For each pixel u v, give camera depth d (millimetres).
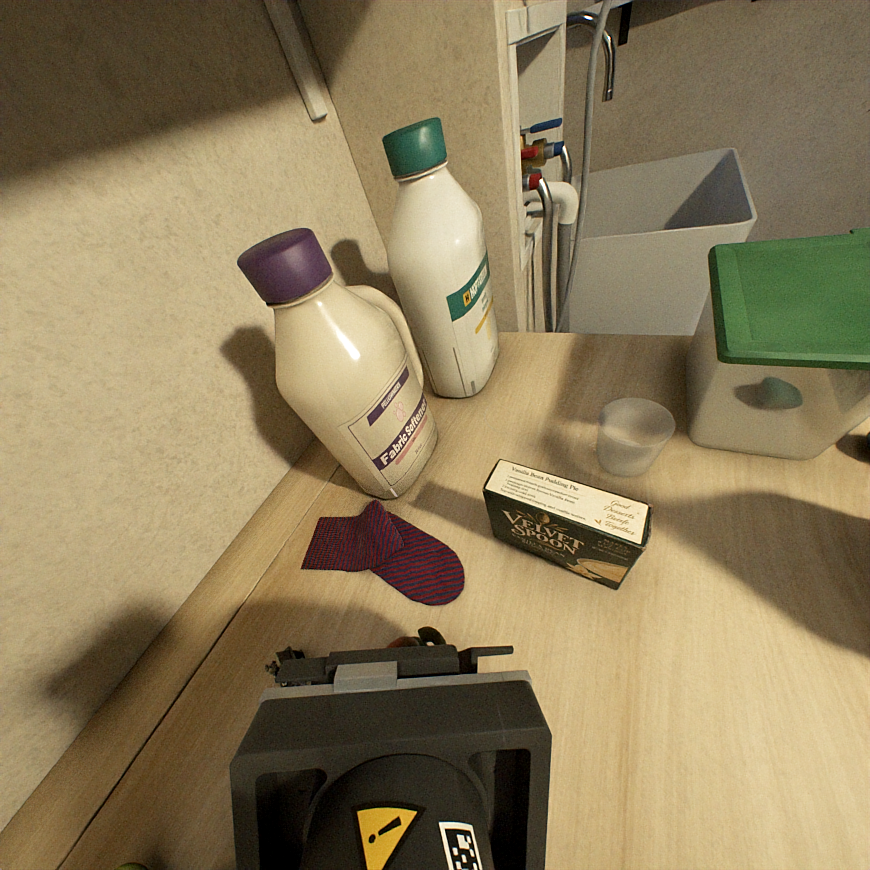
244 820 95
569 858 176
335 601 301
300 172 378
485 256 365
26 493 233
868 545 231
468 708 108
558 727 210
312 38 359
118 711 286
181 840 220
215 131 298
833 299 228
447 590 280
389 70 355
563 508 213
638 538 191
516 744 102
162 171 270
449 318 339
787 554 239
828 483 263
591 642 234
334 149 414
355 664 121
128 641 304
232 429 358
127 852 223
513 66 340
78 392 248
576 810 187
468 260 322
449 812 87
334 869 76
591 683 220
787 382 309
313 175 394
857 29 770
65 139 222
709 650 216
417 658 124
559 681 225
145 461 293
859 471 263
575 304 918
